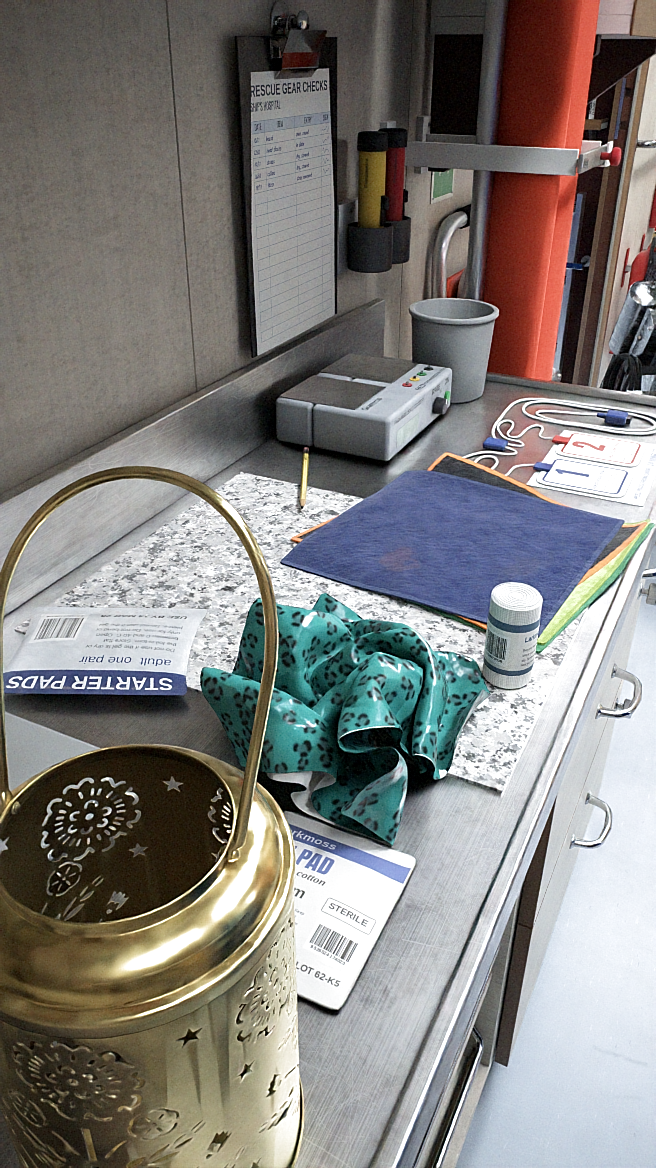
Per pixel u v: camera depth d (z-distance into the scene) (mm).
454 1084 1128
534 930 1049
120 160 808
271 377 1100
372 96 1219
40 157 724
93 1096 288
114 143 796
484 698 645
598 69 1690
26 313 749
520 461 1077
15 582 778
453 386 1237
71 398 822
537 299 1284
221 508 287
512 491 978
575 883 1527
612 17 1210
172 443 943
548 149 1188
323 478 1031
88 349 828
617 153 1241
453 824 571
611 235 3069
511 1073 1242
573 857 1378
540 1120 1188
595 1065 1253
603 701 1187
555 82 1154
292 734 570
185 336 960
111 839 559
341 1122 412
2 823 313
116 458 864
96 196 791
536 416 1210
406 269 1470
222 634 750
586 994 1347
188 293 948
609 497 989
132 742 637
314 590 812
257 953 291
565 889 1384
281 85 985
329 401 1077
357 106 1187
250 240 1002
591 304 3203
